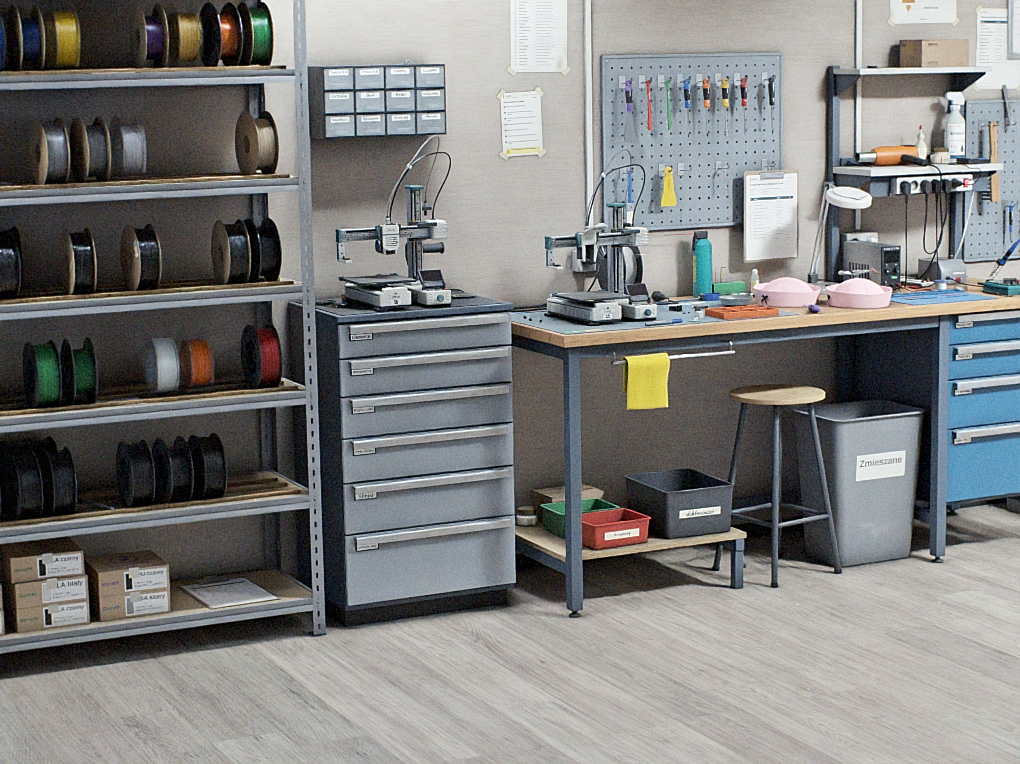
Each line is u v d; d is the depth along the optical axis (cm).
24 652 627.7
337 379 635.0
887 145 762.4
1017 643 619.1
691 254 732.3
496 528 662.9
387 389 639.9
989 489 723.4
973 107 775.4
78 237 599.6
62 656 622.9
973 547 737.5
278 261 623.4
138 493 613.8
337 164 670.3
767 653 614.0
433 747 536.5
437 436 646.6
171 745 541.1
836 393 767.3
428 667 606.1
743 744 534.5
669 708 564.7
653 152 718.5
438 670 603.0
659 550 741.7
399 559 649.4
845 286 695.6
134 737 547.9
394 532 646.3
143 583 619.9
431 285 647.4
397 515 647.1
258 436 671.0
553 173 704.5
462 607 667.0
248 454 670.3
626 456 731.8
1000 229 788.5
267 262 622.8
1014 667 595.5
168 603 624.0
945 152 756.2
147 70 599.1
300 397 627.8
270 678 597.9
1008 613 651.8
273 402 624.1
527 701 573.0
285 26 656.4
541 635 637.1
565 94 702.5
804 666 600.5
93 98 633.0
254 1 649.1
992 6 774.8
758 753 527.5
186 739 545.7
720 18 724.7
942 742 532.9
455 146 687.4
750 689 580.0
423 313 641.3
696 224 729.8
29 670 609.1
